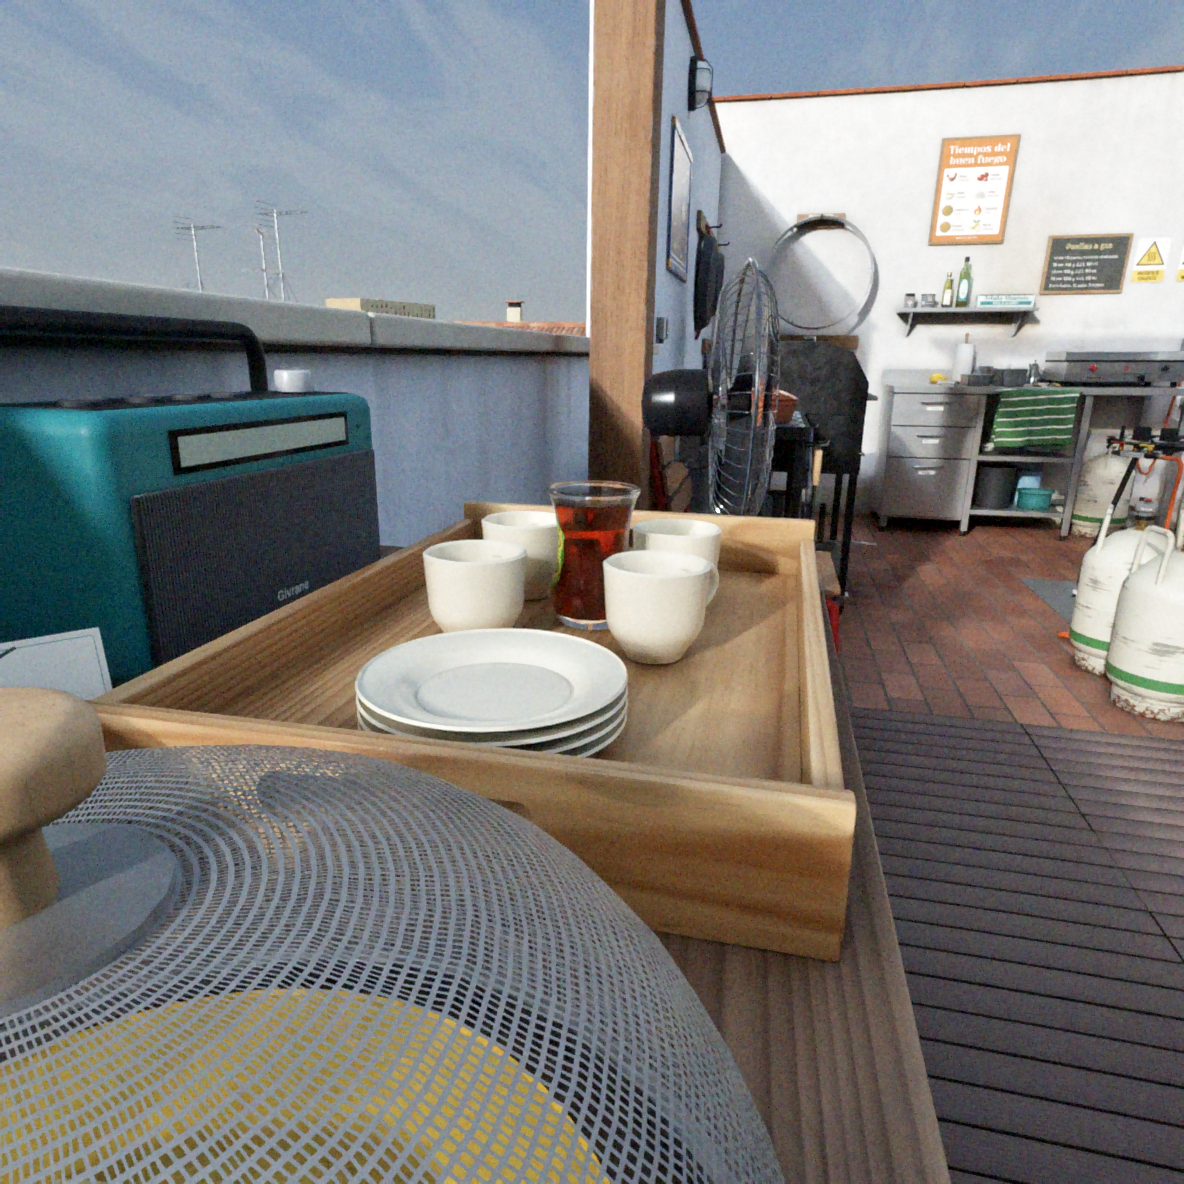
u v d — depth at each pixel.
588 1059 0.220
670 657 0.474
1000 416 4.877
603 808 0.263
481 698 0.365
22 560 0.432
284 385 0.602
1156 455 3.257
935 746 2.376
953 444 5.046
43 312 0.462
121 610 0.429
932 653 3.123
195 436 0.462
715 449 1.209
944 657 3.084
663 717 0.408
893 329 5.513
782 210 5.458
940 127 5.161
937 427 5.038
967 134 5.143
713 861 0.259
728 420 1.294
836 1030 0.234
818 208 5.413
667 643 0.462
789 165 5.381
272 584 0.535
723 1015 0.238
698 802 0.254
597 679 0.373
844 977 0.254
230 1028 0.093
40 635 0.443
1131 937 1.616
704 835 0.257
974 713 2.602
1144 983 1.504
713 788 0.253
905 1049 0.229
